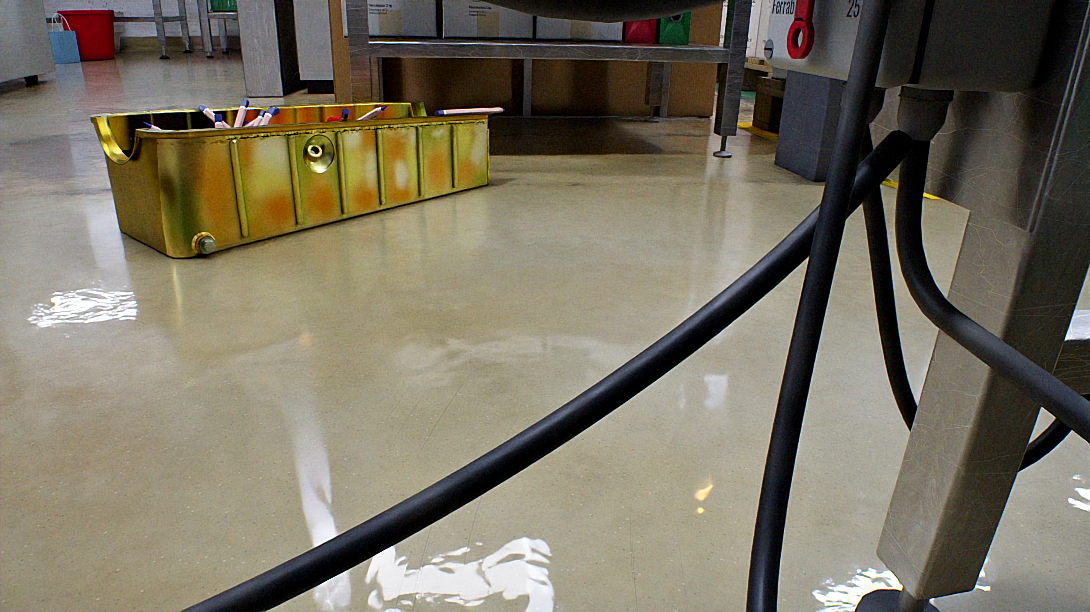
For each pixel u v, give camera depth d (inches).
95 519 17.36
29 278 32.18
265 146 36.76
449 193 48.34
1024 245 10.38
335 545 8.19
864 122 8.88
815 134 55.01
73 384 23.44
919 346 28.23
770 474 8.77
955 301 11.85
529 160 59.70
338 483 19.16
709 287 33.61
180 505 18.03
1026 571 16.58
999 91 9.84
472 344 27.28
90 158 56.85
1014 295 10.64
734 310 9.45
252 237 37.60
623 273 35.03
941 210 48.86
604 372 25.50
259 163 36.75
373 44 54.22
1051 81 9.59
